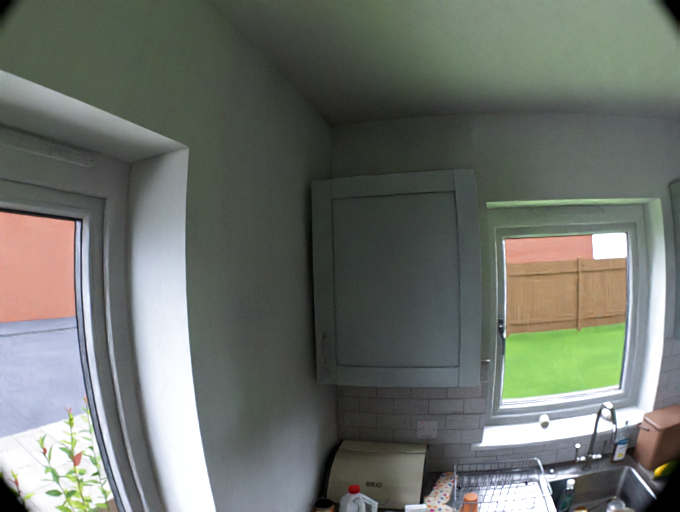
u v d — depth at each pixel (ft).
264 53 3.152
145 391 2.198
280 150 3.542
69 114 1.391
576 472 3.473
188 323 2.103
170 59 1.912
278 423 3.151
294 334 3.679
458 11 2.456
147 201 2.249
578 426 4.059
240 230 2.782
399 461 3.999
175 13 1.885
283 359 3.386
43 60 1.031
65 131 1.573
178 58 1.987
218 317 2.426
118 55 1.488
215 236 2.452
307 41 2.997
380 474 3.869
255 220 3.022
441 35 2.850
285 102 3.676
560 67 3.077
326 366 3.902
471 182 3.564
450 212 3.640
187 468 2.077
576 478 3.381
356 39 2.985
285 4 2.419
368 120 5.014
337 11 2.550
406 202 3.777
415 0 2.369
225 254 2.565
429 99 4.272
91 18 1.243
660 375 3.503
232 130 2.679
